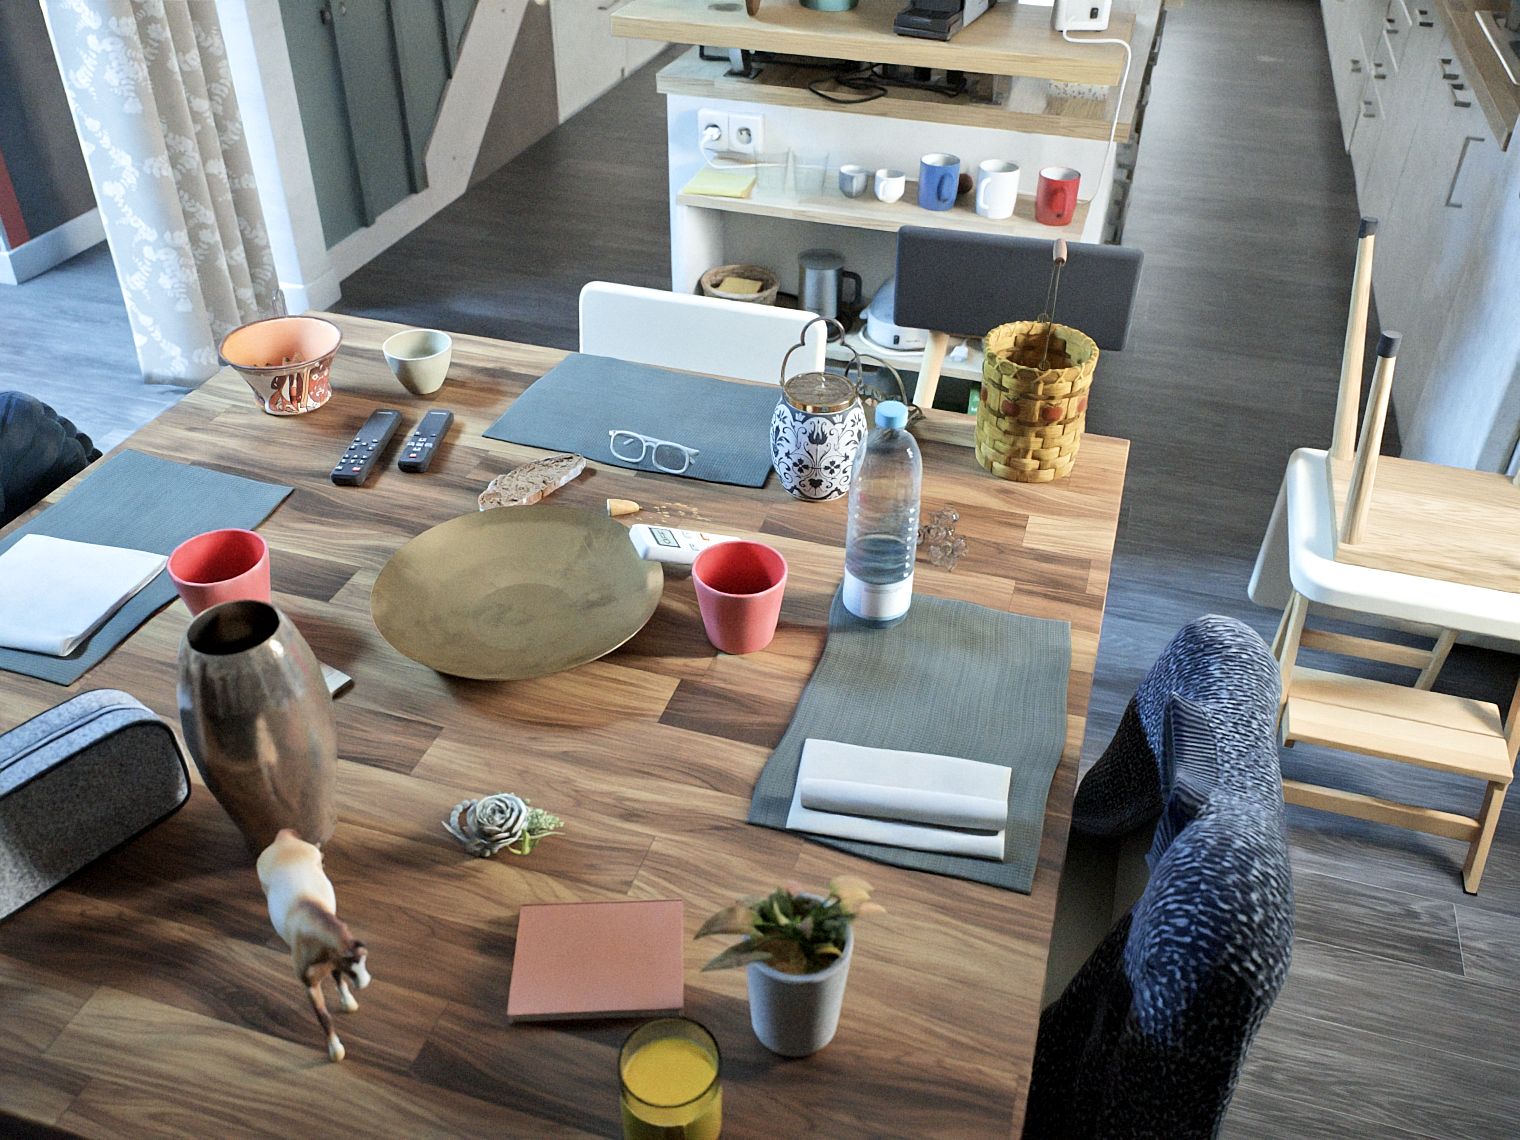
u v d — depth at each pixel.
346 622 1.518
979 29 2.504
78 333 3.783
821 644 1.500
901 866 1.233
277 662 1.100
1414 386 3.106
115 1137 1.004
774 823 1.272
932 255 2.160
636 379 2.006
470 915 1.180
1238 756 1.278
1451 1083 1.904
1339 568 2.046
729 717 1.398
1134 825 1.459
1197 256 4.380
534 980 1.109
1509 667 2.670
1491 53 3.111
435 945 1.153
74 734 1.179
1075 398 1.721
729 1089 1.045
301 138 3.699
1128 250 2.085
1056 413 1.718
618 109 5.573
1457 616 1.983
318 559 1.618
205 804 1.284
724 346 2.163
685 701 1.417
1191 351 3.807
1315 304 4.085
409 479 1.770
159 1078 1.045
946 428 1.905
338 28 3.858
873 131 2.790
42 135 4.041
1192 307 4.053
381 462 1.804
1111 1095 1.207
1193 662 1.390
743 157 2.908
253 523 1.673
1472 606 1.976
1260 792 1.243
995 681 1.450
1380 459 2.258
